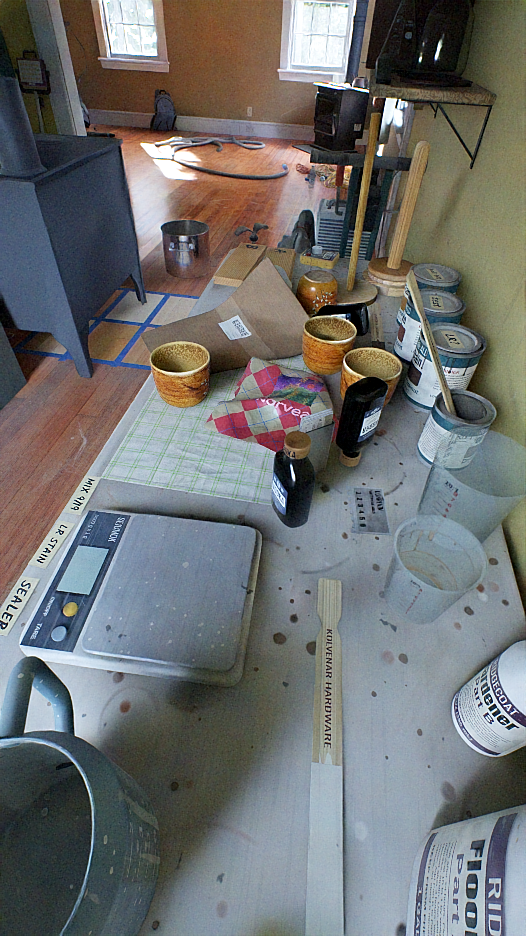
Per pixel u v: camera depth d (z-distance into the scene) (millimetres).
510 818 239
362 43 5352
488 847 243
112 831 243
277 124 6492
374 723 422
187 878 341
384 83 1077
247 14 5741
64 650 434
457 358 687
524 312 703
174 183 4569
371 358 772
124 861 245
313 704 432
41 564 528
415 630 489
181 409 749
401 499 626
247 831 362
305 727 417
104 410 1898
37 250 1652
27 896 328
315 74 6021
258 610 499
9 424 1811
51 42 2437
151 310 2564
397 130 2752
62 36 2483
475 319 930
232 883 340
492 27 1143
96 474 637
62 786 376
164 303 2633
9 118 1423
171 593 472
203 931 321
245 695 435
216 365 841
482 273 931
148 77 6383
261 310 940
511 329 743
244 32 5868
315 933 320
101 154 1887
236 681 428
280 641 475
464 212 1140
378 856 354
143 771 388
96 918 222
